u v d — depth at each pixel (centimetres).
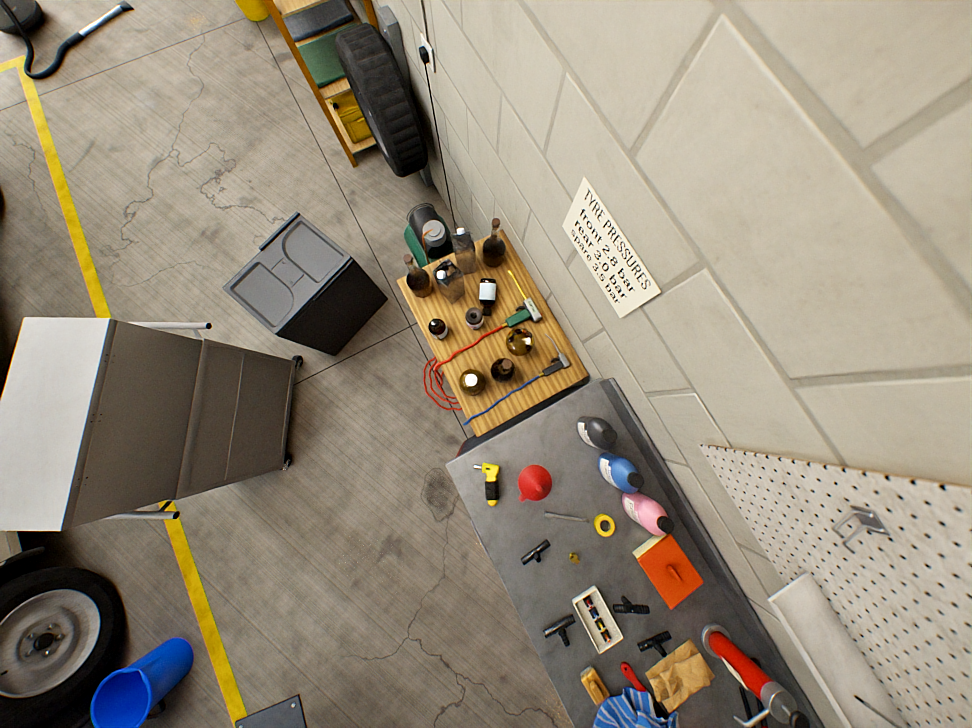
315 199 228.1
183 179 229.0
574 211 81.0
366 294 188.6
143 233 220.7
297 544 186.5
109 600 172.7
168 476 118.3
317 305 157.9
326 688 173.5
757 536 72.4
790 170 36.8
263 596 181.1
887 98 28.0
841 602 58.3
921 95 26.3
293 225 156.9
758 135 38.0
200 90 243.4
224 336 208.4
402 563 185.7
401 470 195.2
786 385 50.7
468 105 110.6
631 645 101.9
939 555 39.4
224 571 183.1
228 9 258.5
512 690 175.1
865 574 50.7
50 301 210.5
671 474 102.4
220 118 239.1
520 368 127.9
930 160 27.4
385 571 184.8
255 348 207.4
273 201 227.2
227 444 145.8
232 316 211.0
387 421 200.5
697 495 94.6
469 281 134.3
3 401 93.7
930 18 24.3
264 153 234.3
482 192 141.7
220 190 228.0
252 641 176.9
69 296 211.4
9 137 232.7
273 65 249.0
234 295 149.7
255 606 180.1
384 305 214.5
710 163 44.8
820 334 42.3
